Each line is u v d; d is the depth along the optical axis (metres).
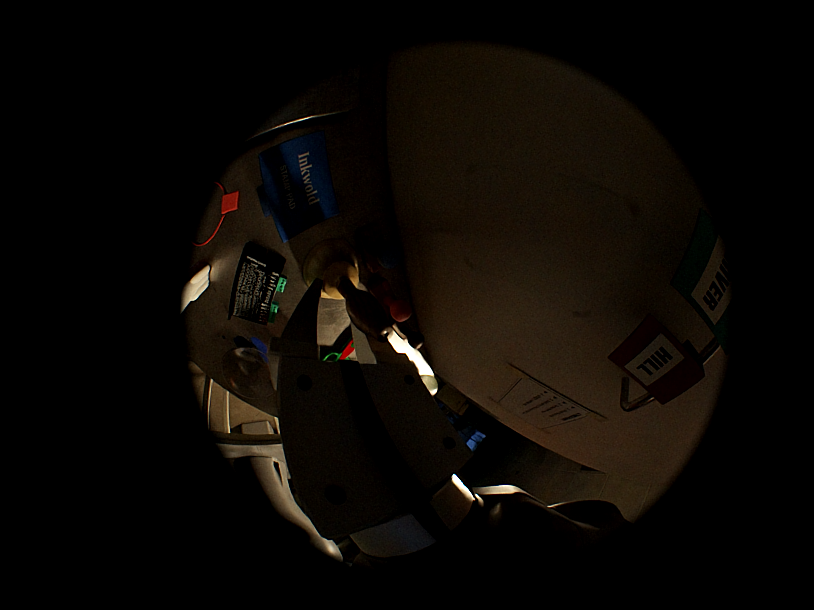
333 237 0.142
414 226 0.187
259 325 0.089
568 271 0.103
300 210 0.085
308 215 0.095
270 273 0.081
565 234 0.089
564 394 0.179
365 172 0.124
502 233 0.123
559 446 0.298
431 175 0.123
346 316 0.207
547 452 1.974
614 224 0.059
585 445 0.211
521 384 0.233
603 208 0.059
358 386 0.053
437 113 0.068
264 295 0.081
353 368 0.059
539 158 0.065
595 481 0.585
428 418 0.064
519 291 0.147
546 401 0.214
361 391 0.052
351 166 0.106
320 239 0.129
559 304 0.124
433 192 0.136
